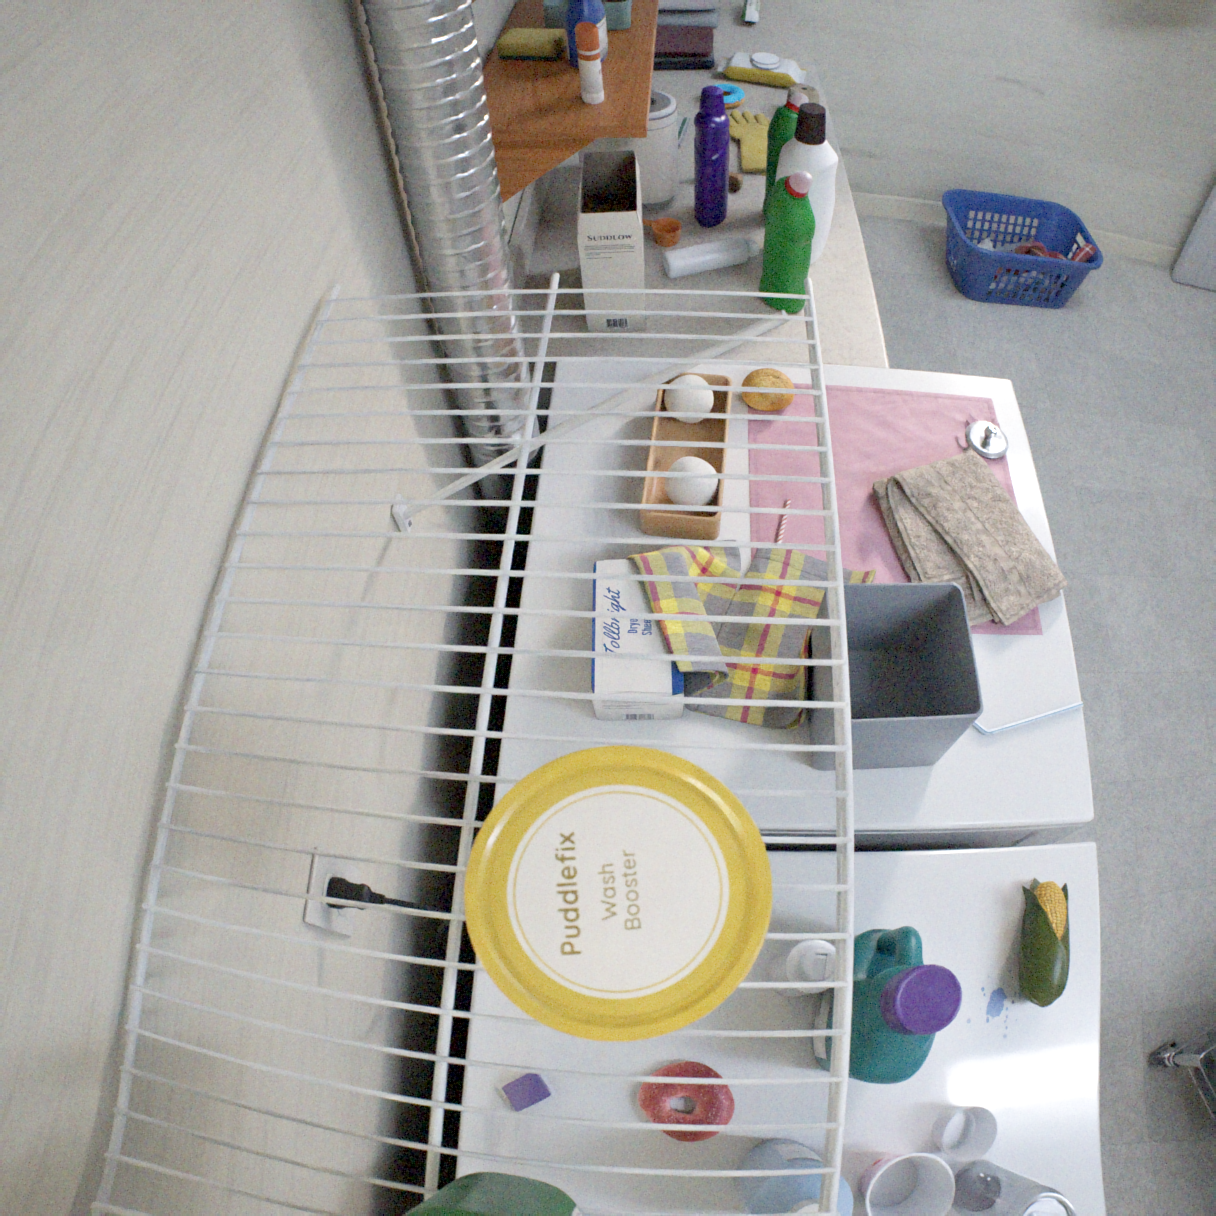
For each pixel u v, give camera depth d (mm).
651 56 1040
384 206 769
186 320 458
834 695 483
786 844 939
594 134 945
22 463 324
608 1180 690
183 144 415
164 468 453
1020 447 1098
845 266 1383
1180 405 2377
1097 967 751
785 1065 741
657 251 1419
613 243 1158
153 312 421
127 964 396
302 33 530
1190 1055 1296
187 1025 450
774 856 852
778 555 1016
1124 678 1925
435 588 1038
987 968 770
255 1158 507
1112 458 2272
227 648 540
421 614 984
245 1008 533
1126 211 2589
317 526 684
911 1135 687
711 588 1006
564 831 294
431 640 1028
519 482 532
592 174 1243
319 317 654
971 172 2615
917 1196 635
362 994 774
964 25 2083
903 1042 570
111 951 383
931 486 1028
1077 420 2348
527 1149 710
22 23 278
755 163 1532
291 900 630
